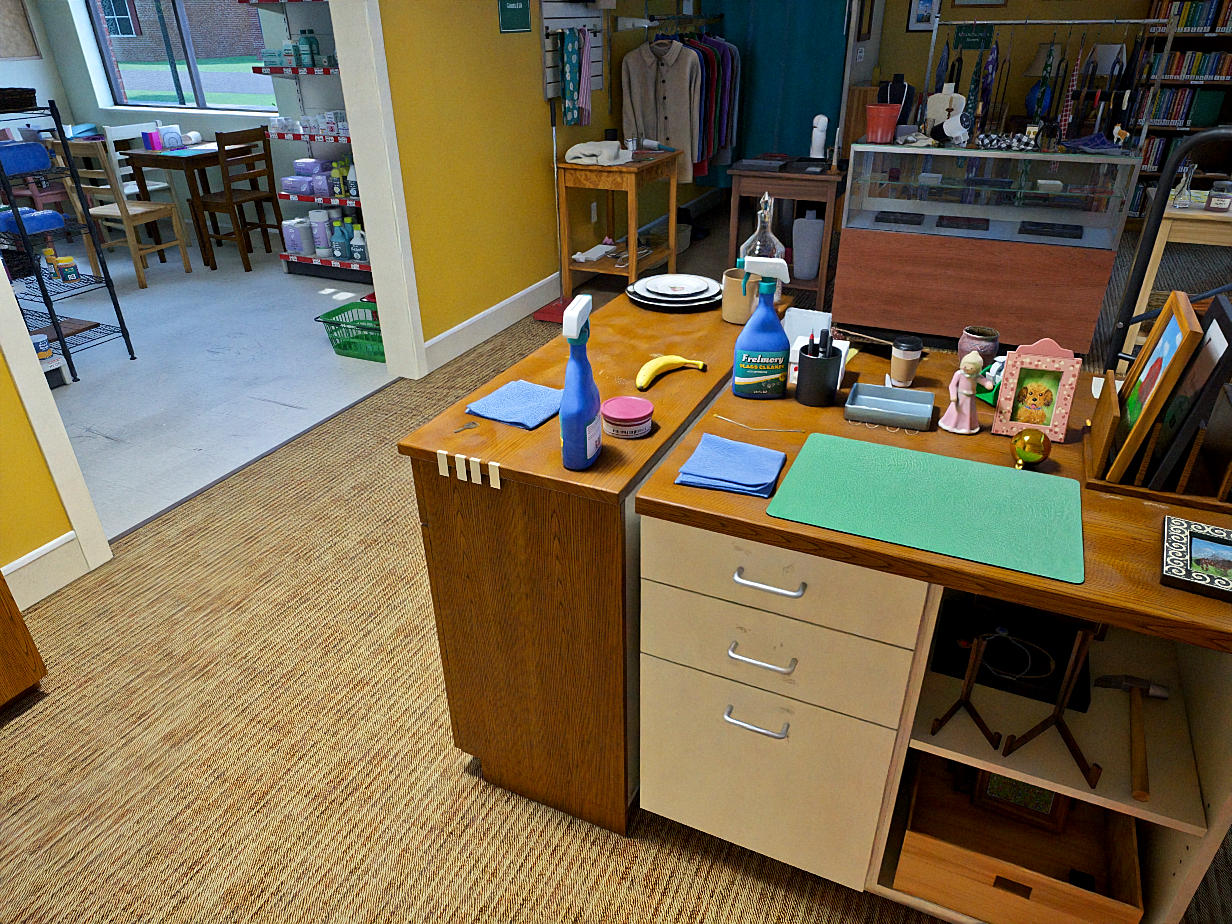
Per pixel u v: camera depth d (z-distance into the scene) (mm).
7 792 1833
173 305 4925
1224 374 1150
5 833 1740
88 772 1878
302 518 2818
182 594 2454
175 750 1932
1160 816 1202
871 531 1189
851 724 1339
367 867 1660
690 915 1564
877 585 1201
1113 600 1049
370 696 2077
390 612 2368
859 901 1584
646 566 1374
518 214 4408
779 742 1426
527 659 1589
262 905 1592
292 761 1899
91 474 3108
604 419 1475
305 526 2773
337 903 1594
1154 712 1375
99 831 1742
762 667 1316
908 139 3785
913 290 4042
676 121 5040
